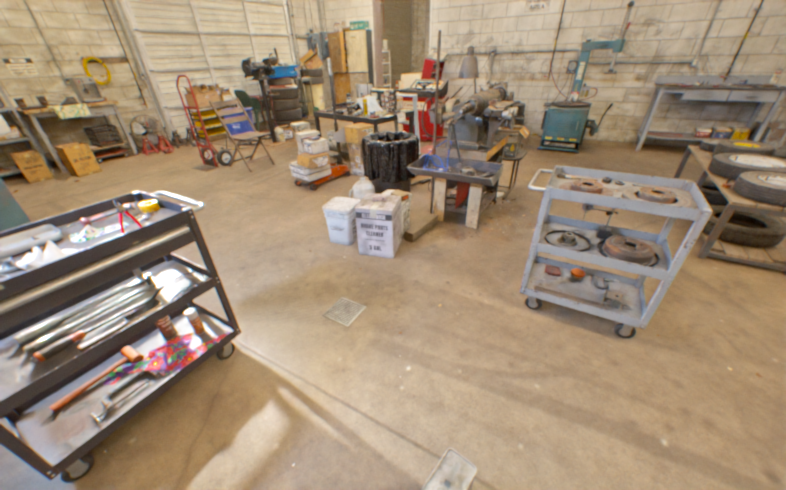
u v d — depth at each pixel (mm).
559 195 1516
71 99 4658
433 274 2296
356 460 1258
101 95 4936
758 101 3933
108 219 1321
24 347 1145
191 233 1311
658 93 4361
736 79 4294
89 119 5272
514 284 2171
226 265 2476
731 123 4548
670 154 4624
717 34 4224
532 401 1447
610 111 5171
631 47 4694
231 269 2427
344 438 1332
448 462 1028
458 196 2909
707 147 3094
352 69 8839
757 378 1513
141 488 1197
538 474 1198
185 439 1347
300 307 2036
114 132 5208
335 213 2539
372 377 1579
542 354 1668
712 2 4119
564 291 1878
